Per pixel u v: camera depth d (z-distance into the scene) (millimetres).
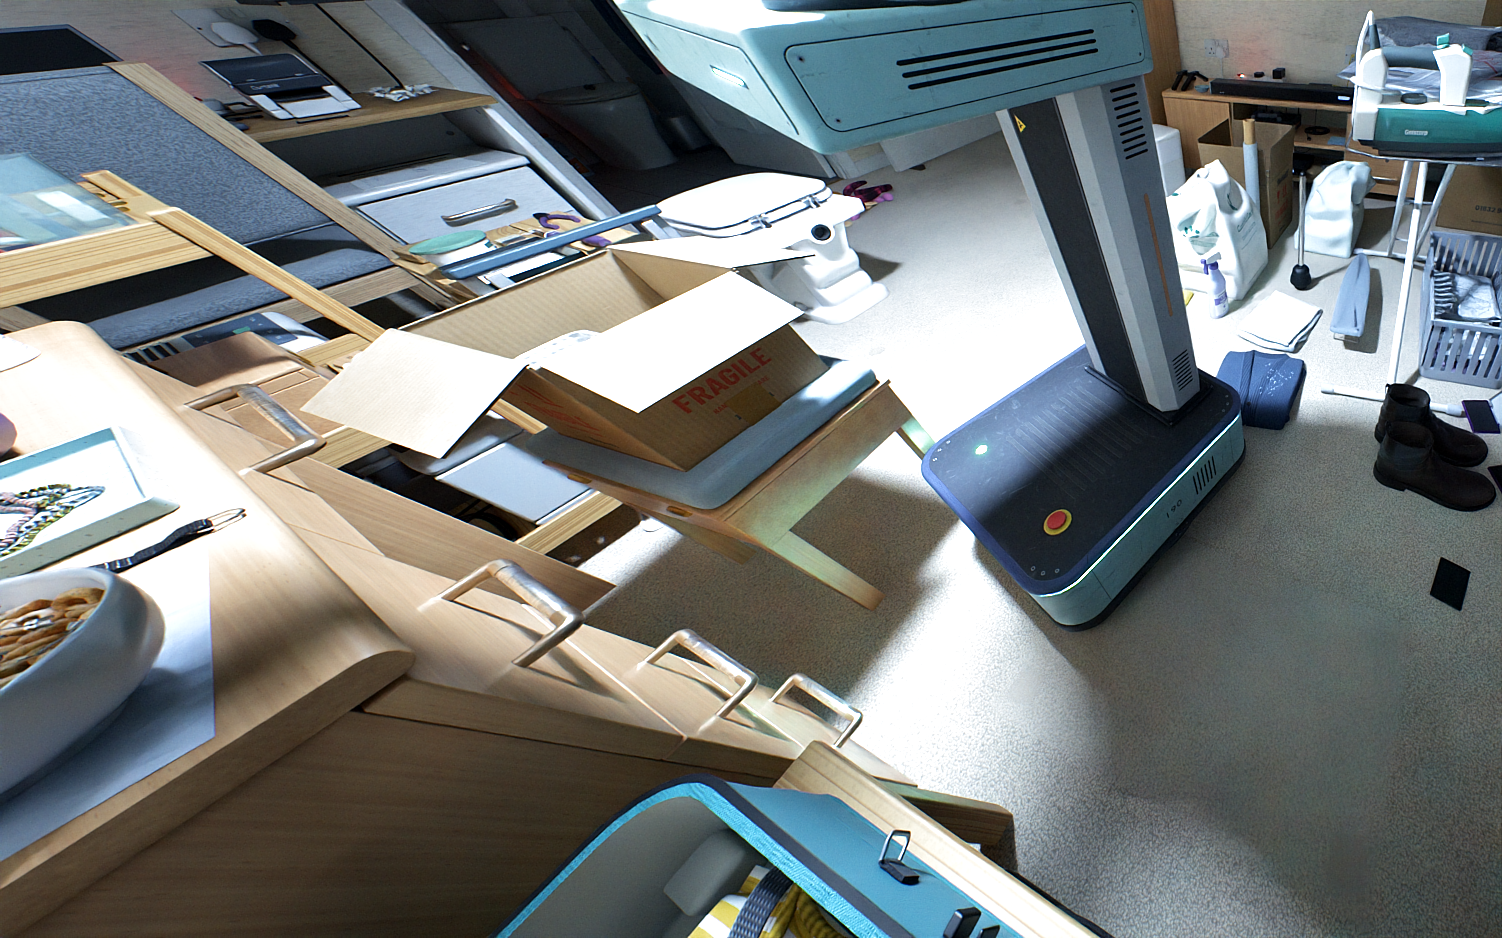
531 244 954
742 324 689
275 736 263
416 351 589
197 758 247
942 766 782
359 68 1495
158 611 267
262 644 288
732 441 744
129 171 950
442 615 400
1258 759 781
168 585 316
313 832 282
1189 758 784
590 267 767
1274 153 1817
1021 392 1080
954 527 1103
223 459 459
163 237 632
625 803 409
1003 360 1543
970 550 1060
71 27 1110
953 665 891
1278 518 1105
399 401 556
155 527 349
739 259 758
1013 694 855
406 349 593
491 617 450
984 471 920
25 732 225
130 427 426
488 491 924
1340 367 1488
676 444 685
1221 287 1623
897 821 424
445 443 520
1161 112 2612
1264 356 1526
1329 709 830
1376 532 1074
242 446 519
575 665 450
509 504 949
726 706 532
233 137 1024
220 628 295
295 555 335
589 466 723
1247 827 721
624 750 398
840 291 1688
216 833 256
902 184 2707
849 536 1091
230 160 1029
